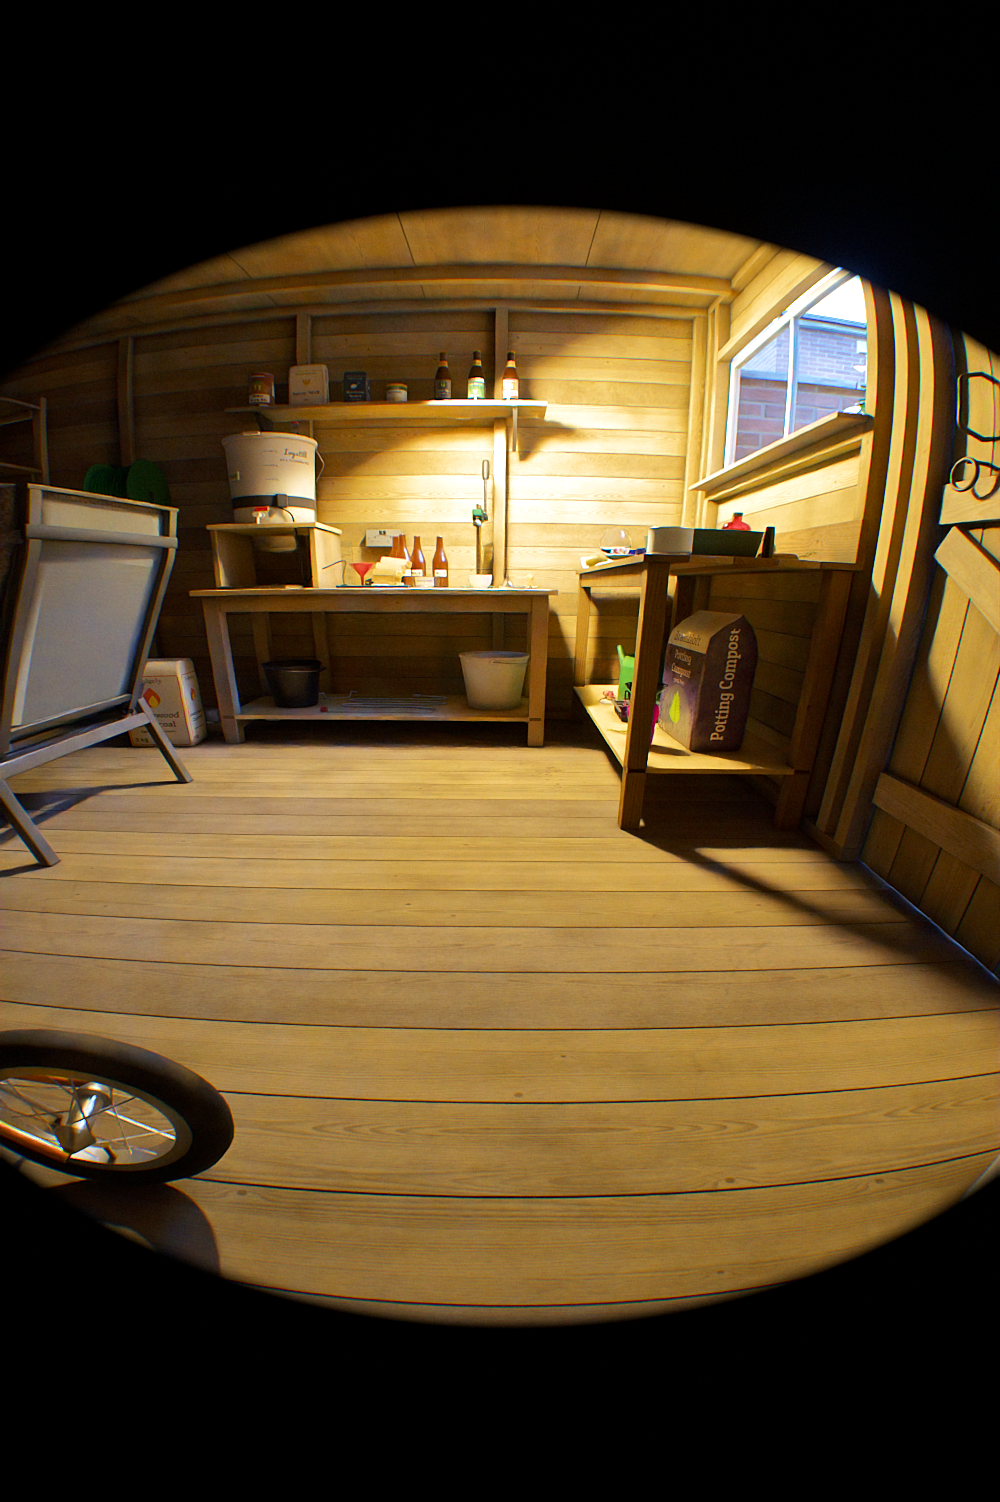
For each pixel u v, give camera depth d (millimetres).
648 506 2541
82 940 1036
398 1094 732
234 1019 858
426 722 2815
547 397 2350
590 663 2837
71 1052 463
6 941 1012
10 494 1013
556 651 2812
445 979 972
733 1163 625
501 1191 595
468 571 2658
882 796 1279
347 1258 502
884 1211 533
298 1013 879
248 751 2294
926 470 1040
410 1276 486
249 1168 607
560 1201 582
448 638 2784
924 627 1160
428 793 1850
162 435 2383
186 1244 491
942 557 1061
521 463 2466
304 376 2158
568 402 2359
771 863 1399
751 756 1631
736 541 1395
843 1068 766
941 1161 593
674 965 1013
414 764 2150
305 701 2488
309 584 2631
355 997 922
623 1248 522
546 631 2214
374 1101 719
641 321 2211
